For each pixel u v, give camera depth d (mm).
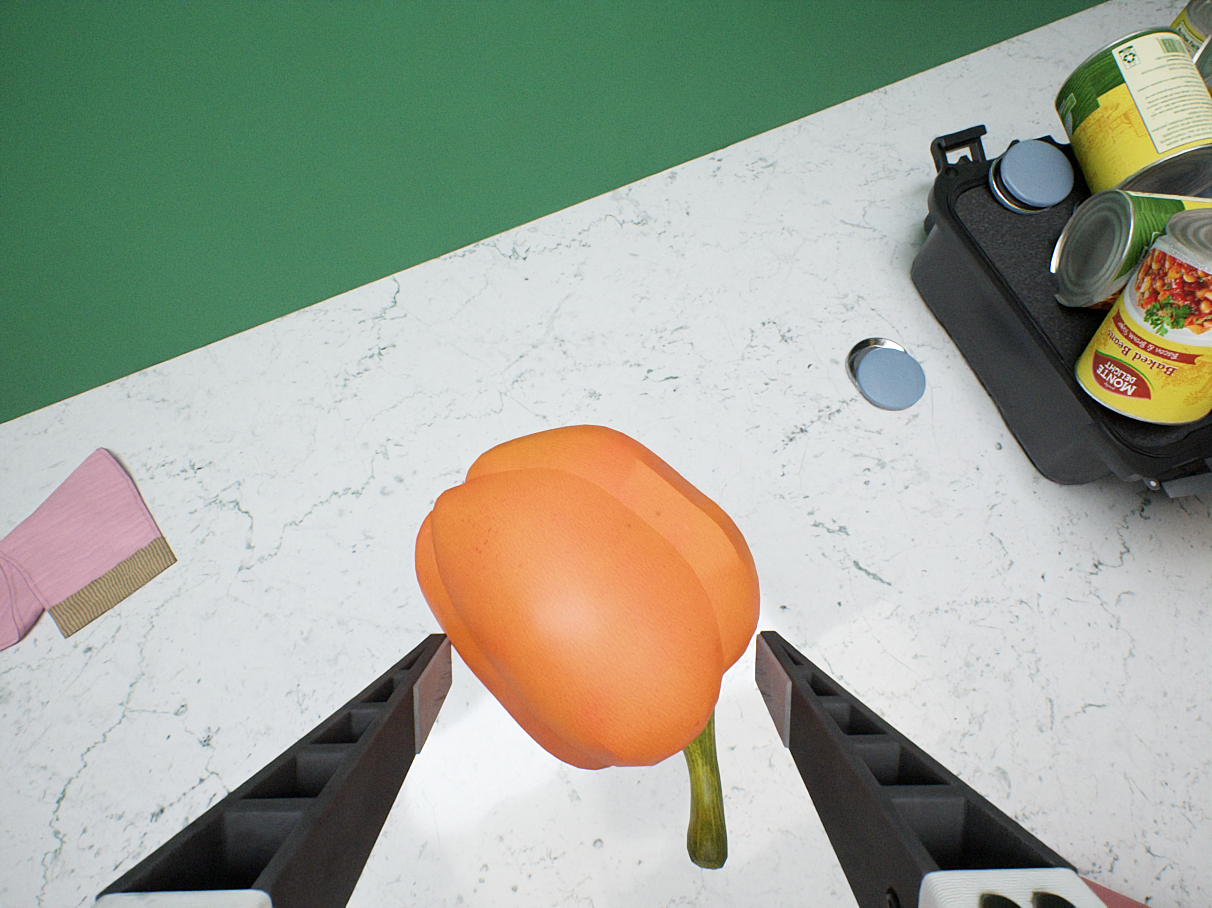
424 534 145
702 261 550
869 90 627
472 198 515
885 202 574
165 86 348
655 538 130
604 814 385
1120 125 407
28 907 370
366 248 510
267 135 396
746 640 135
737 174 589
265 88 372
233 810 80
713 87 530
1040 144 461
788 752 398
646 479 136
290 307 527
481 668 134
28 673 421
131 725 408
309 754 93
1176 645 420
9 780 396
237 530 459
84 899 371
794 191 580
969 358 496
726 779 392
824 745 102
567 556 119
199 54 342
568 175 541
